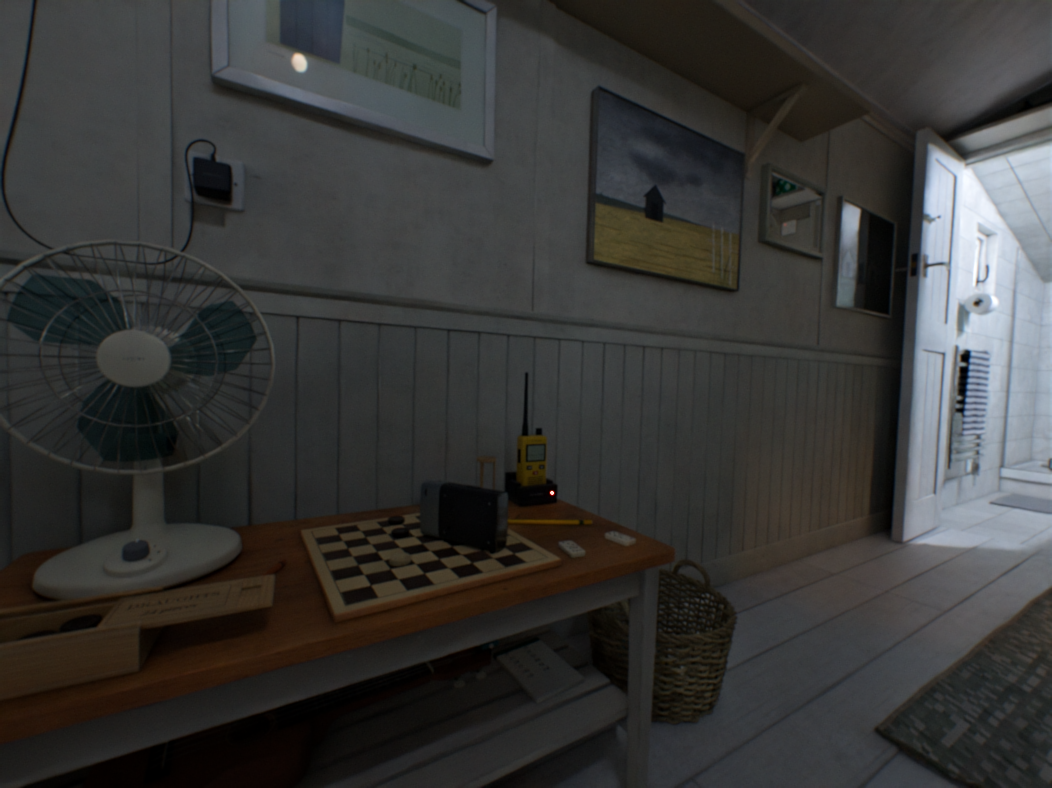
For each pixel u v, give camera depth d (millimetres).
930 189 1960
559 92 1115
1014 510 2626
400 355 937
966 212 2550
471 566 599
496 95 1028
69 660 365
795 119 1529
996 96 1916
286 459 837
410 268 947
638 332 1276
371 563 600
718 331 1479
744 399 1558
